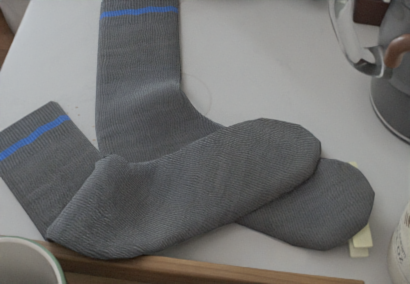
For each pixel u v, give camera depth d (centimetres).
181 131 49.7
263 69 54.3
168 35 55.6
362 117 51.3
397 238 41.2
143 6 57.7
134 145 49.1
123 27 56.3
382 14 55.5
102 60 54.1
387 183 47.8
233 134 48.6
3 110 52.5
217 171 46.5
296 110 51.8
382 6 54.7
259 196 45.6
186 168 46.9
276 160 47.2
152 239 42.1
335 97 52.5
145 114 49.8
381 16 55.7
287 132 49.3
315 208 45.4
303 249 44.9
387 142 49.8
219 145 48.0
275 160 47.2
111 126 50.0
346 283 40.0
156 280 42.3
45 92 53.5
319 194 45.8
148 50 54.7
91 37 56.9
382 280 43.4
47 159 48.7
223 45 56.0
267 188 45.9
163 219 44.1
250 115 51.6
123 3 58.0
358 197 44.1
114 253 40.6
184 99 50.1
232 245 45.3
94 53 55.8
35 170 48.1
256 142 48.1
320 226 44.5
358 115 51.4
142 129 49.5
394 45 26.8
